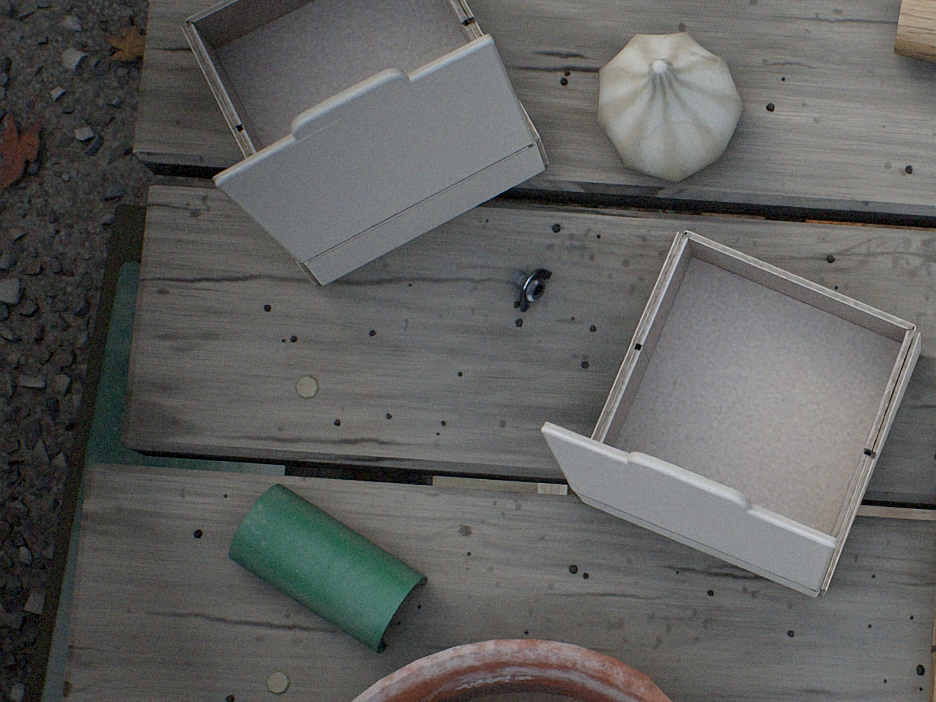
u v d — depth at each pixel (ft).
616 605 2.679
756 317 2.719
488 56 2.366
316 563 2.611
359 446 2.702
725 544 2.505
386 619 2.605
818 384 2.709
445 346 2.720
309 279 2.730
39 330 5.444
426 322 2.724
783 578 2.571
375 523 2.690
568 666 2.578
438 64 2.334
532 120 2.759
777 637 2.675
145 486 2.694
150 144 2.751
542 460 2.702
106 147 5.518
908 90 2.768
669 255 2.624
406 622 2.674
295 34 2.763
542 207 2.750
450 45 2.763
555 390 2.713
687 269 2.727
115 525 2.687
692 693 2.665
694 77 2.643
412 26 2.766
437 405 2.710
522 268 2.734
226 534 2.687
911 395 2.716
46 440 5.418
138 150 2.751
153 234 2.736
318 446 2.702
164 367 2.714
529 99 2.763
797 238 2.741
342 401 2.710
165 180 2.753
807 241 2.741
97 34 5.556
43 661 5.176
